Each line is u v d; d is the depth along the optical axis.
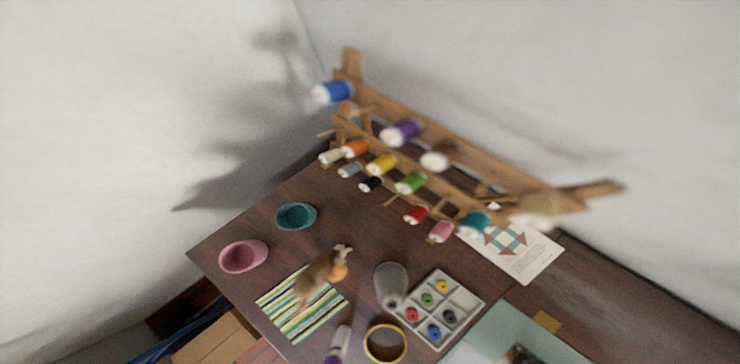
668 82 0.106
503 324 0.288
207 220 0.524
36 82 0.170
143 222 0.380
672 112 0.116
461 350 0.282
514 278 0.307
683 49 0.093
